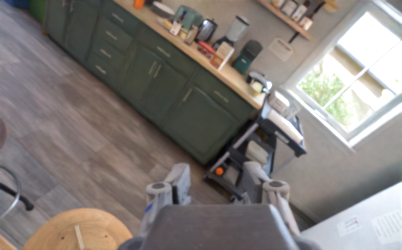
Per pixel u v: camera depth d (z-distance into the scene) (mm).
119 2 1507
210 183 1954
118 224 638
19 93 1442
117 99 2051
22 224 946
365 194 2051
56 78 1767
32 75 1630
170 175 141
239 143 1558
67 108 1618
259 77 1610
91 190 1286
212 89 1582
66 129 1483
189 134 1865
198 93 1642
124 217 1288
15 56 1661
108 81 1944
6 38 1746
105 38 1738
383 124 1687
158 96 1809
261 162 1632
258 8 1696
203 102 1671
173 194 124
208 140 1817
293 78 1837
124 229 638
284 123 1397
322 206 2326
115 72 1862
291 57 1777
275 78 1917
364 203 1501
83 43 1863
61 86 1739
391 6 1339
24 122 1316
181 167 155
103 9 1632
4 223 911
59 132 1430
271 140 2148
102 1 1601
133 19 1559
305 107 1883
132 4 1579
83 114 1676
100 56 1868
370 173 1935
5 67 1526
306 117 1948
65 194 1170
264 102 1690
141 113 2082
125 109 2016
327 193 2226
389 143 1746
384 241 1191
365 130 1836
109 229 612
